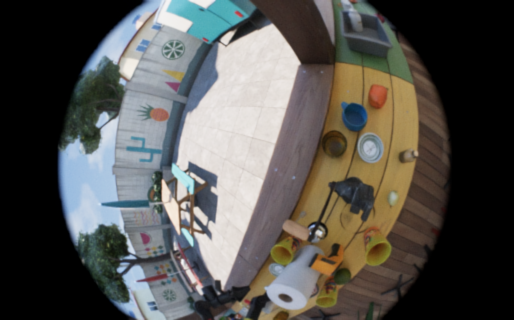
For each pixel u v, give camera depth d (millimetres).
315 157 384
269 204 459
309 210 408
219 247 2306
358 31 189
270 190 460
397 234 545
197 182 2922
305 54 316
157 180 3861
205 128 2814
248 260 509
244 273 522
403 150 195
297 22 174
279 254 370
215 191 2390
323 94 340
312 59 329
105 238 1696
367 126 286
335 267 206
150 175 3988
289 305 182
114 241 2102
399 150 207
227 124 2257
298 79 396
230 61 2481
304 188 428
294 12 137
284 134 435
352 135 323
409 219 467
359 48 222
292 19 168
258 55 1876
